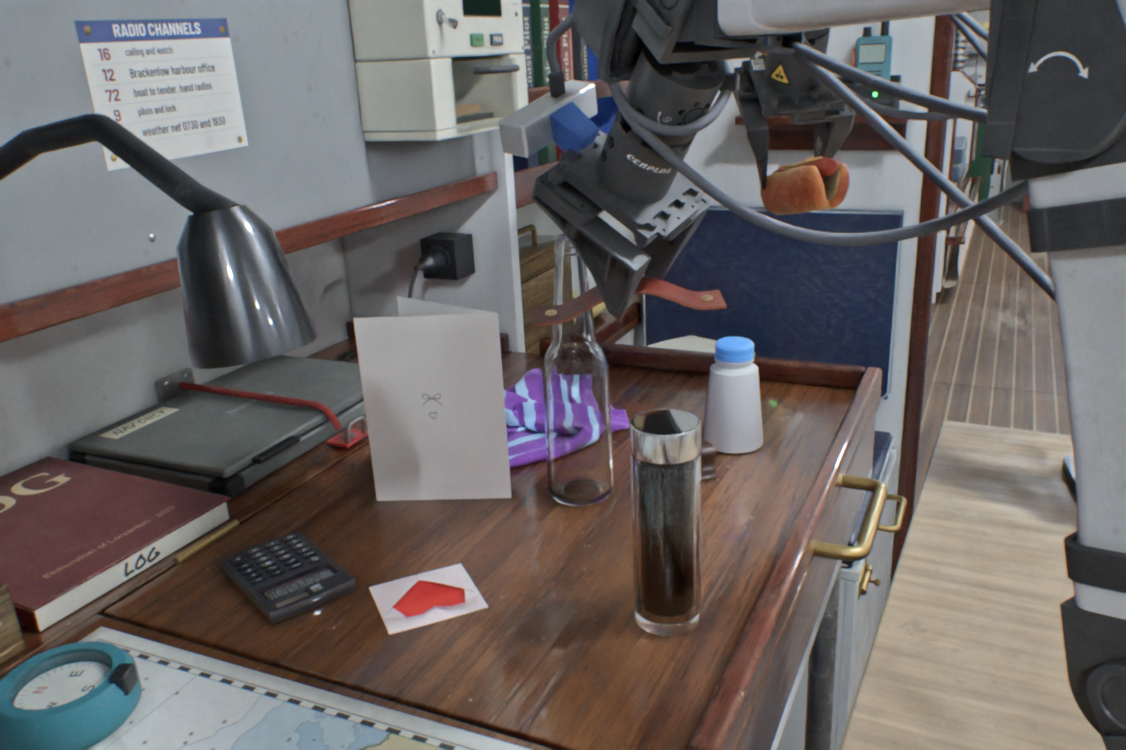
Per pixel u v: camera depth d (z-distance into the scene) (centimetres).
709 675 60.9
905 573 71.3
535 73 142.5
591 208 68.3
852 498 97.5
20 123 63.1
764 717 64.3
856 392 100.7
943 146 165.5
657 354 117.6
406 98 92.7
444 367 82.4
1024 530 76.5
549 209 69.2
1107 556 40.0
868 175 172.7
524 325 162.1
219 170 79.4
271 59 83.6
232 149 80.5
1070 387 41.0
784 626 65.7
